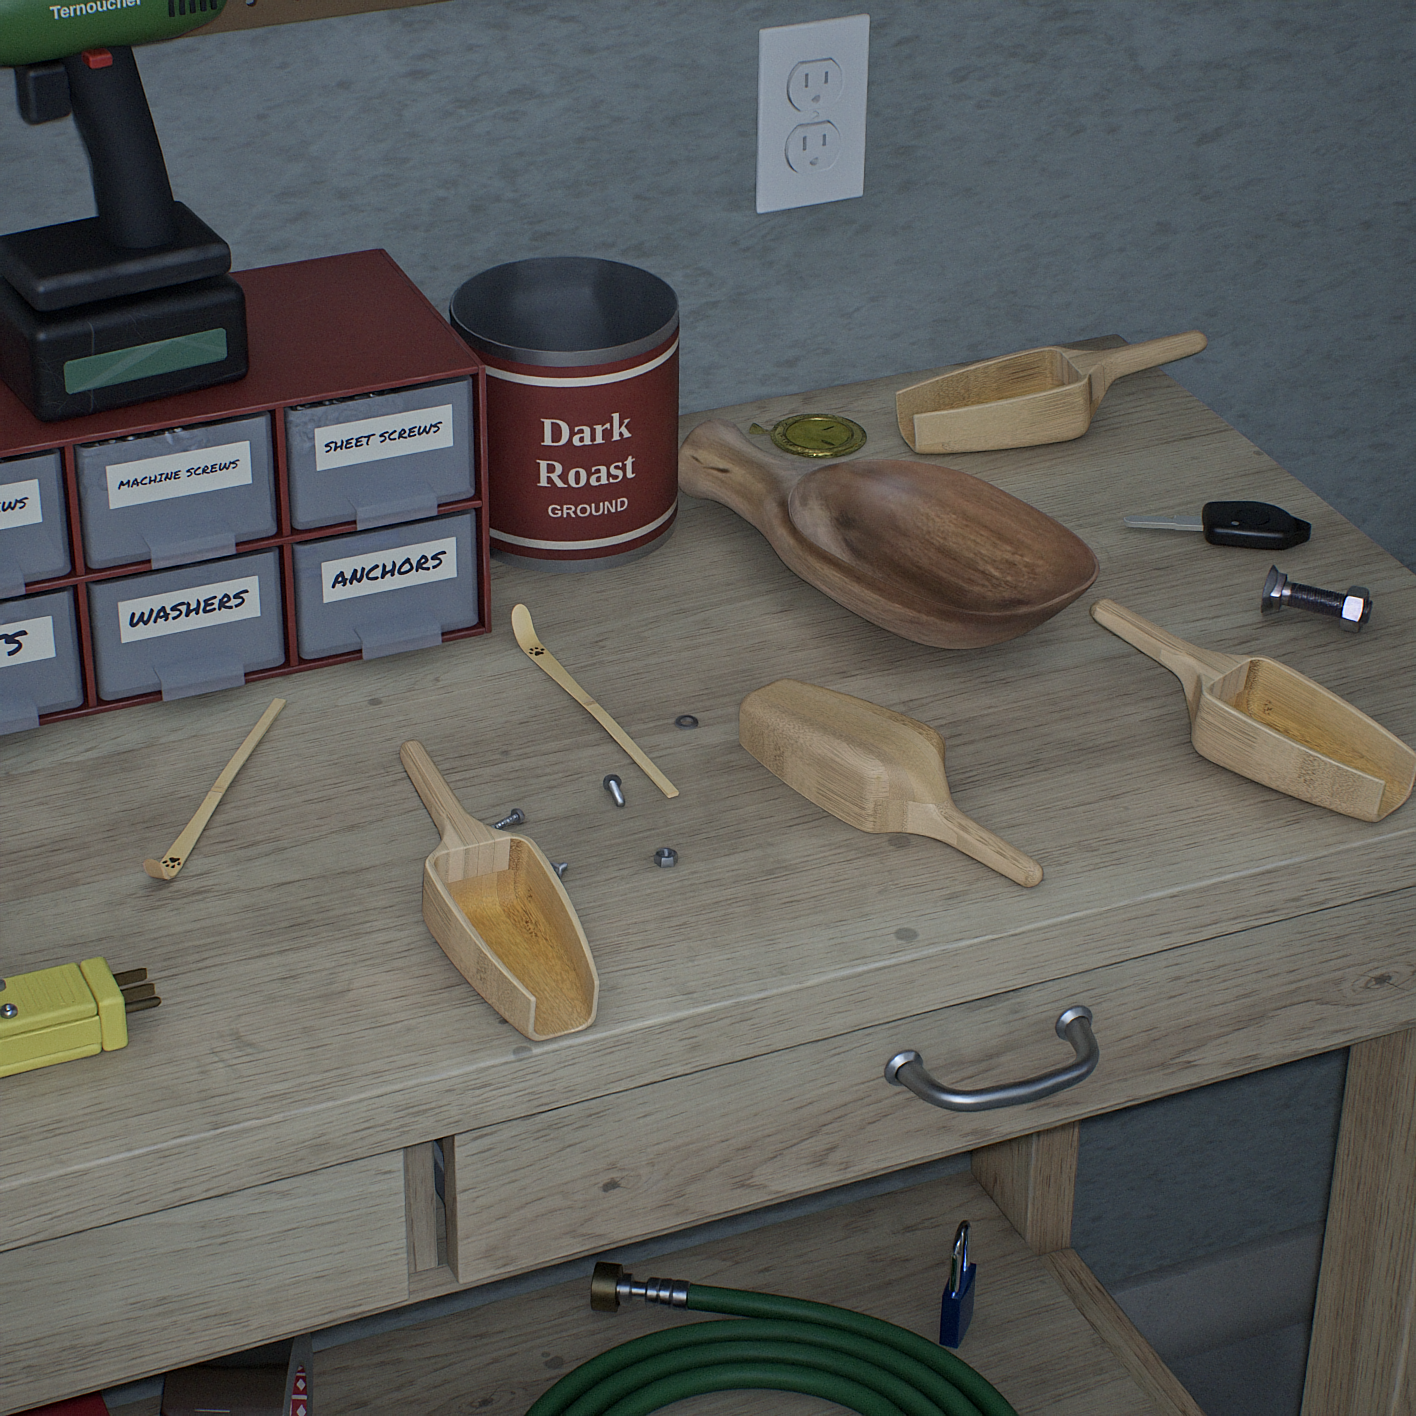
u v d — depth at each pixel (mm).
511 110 1958
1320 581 1936
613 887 1671
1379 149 2225
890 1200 2494
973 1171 2520
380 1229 1634
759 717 1755
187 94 1873
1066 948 1664
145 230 1719
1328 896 1721
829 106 2036
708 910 1655
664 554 1952
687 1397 2310
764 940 1635
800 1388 2312
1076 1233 2613
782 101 2021
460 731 1789
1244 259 2224
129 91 1682
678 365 1930
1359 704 1824
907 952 1628
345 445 1781
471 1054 1557
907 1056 1715
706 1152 1696
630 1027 1576
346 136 1924
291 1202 1604
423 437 1798
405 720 1798
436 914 1607
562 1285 2411
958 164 2099
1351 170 2224
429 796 1652
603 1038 1572
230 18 1836
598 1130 1660
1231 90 2155
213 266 1730
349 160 1932
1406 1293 1980
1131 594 1921
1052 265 2164
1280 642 1878
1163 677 1845
